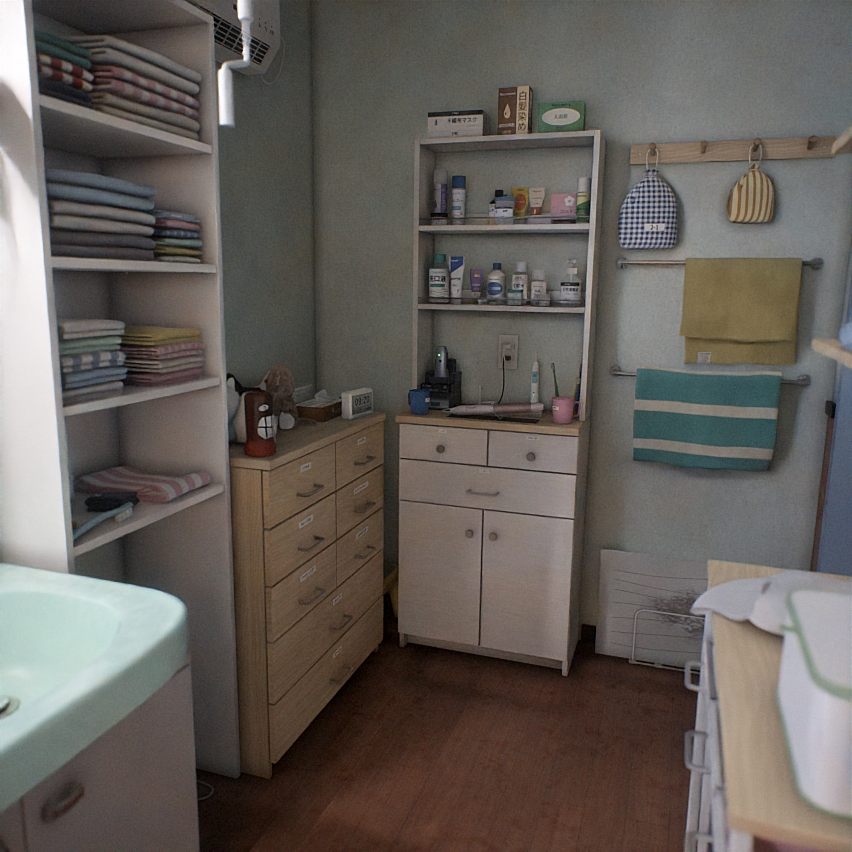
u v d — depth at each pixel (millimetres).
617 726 2375
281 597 2045
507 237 2772
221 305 1862
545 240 2729
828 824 766
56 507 1428
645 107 2546
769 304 2444
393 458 3078
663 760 2207
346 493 2406
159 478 1896
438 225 2661
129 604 1274
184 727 1319
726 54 2441
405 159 2847
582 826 1933
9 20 1273
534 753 2232
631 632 2768
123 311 1951
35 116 1299
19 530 1470
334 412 2540
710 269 2475
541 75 2637
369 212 2930
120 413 2012
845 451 2363
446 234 2845
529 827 1927
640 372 2592
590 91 2594
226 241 2449
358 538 2527
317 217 3004
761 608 1162
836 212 2416
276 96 2673
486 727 2359
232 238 2480
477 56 2696
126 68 1540
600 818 1963
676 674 2699
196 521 1991
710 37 2447
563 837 1894
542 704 2493
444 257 2773
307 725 2258
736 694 1008
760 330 2466
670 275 2611
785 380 2471
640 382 2588
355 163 2914
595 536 2858
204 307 1870
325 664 2349
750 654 1119
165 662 1157
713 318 2501
